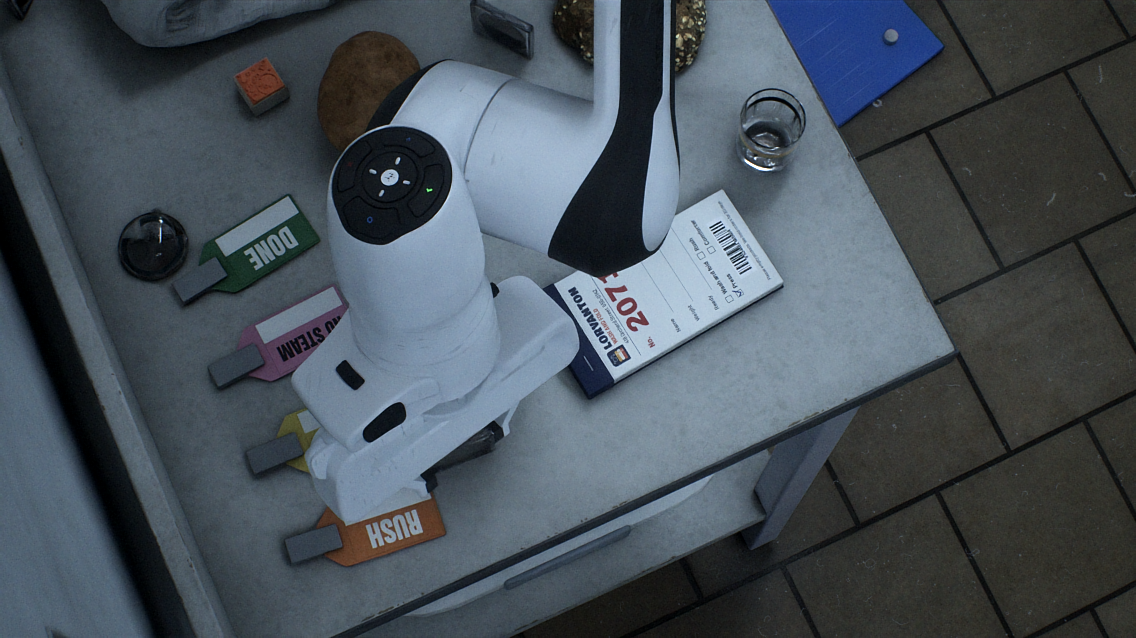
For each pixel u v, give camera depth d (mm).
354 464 1208
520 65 1445
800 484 1867
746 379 1377
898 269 1403
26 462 1090
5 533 937
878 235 1411
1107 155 2359
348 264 1083
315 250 1400
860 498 2229
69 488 1207
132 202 1408
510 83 1147
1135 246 2325
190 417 1362
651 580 2197
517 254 1402
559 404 1370
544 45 1450
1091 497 2233
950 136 2362
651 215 1118
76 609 1040
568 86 1441
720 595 2193
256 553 1335
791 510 2020
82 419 1415
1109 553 2214
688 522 1995
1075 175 2350
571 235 1116
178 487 1347
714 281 1385
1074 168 2353
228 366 1366
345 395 1167
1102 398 2268
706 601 2191
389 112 1145
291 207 1407
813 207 1416
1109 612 2194
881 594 2196
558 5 1447
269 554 1335
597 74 1094
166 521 1260
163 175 1415
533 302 1259
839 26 2388
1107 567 2209
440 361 1150
